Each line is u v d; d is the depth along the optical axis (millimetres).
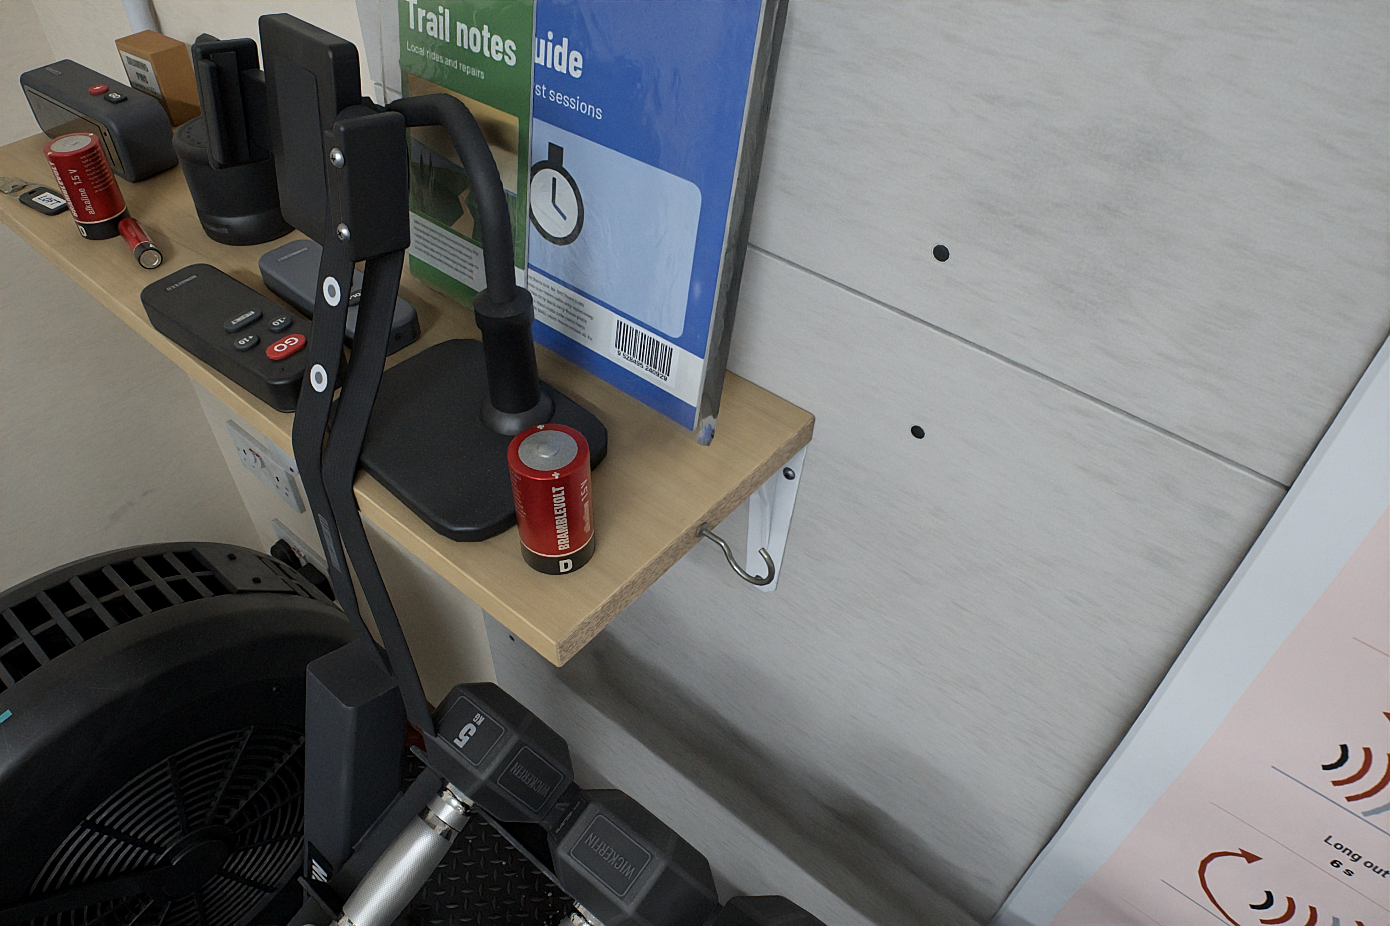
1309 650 356
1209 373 338
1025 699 500
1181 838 456
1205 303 325
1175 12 282
